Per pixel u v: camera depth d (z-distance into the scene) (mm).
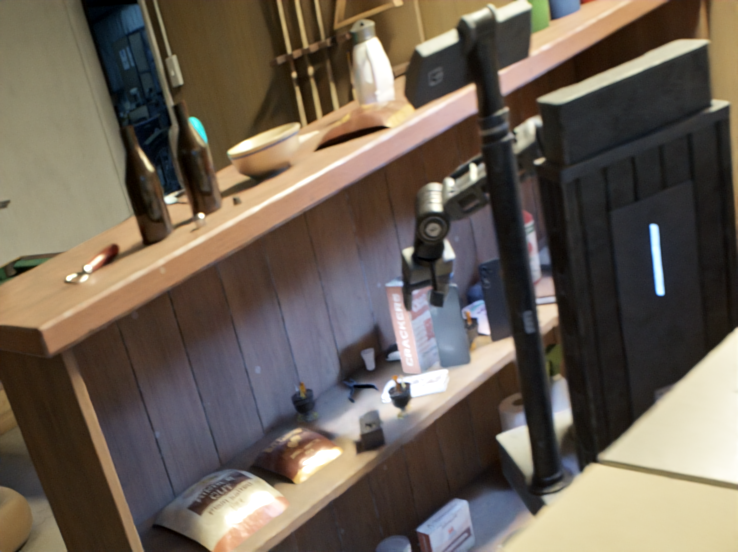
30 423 1697
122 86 17512
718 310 1350
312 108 3580
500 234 1436
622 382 1385
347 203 2165
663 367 1377
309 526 2254
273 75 3717
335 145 1791
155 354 1921
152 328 1907
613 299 1336
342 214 2156
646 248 1308
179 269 1462
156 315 1907
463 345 2013
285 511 1759
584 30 1947
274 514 1759
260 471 1961
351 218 2176
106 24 17019
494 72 1342
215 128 4215
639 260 1314
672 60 1231
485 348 2072
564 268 1353
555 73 2517
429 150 2286
